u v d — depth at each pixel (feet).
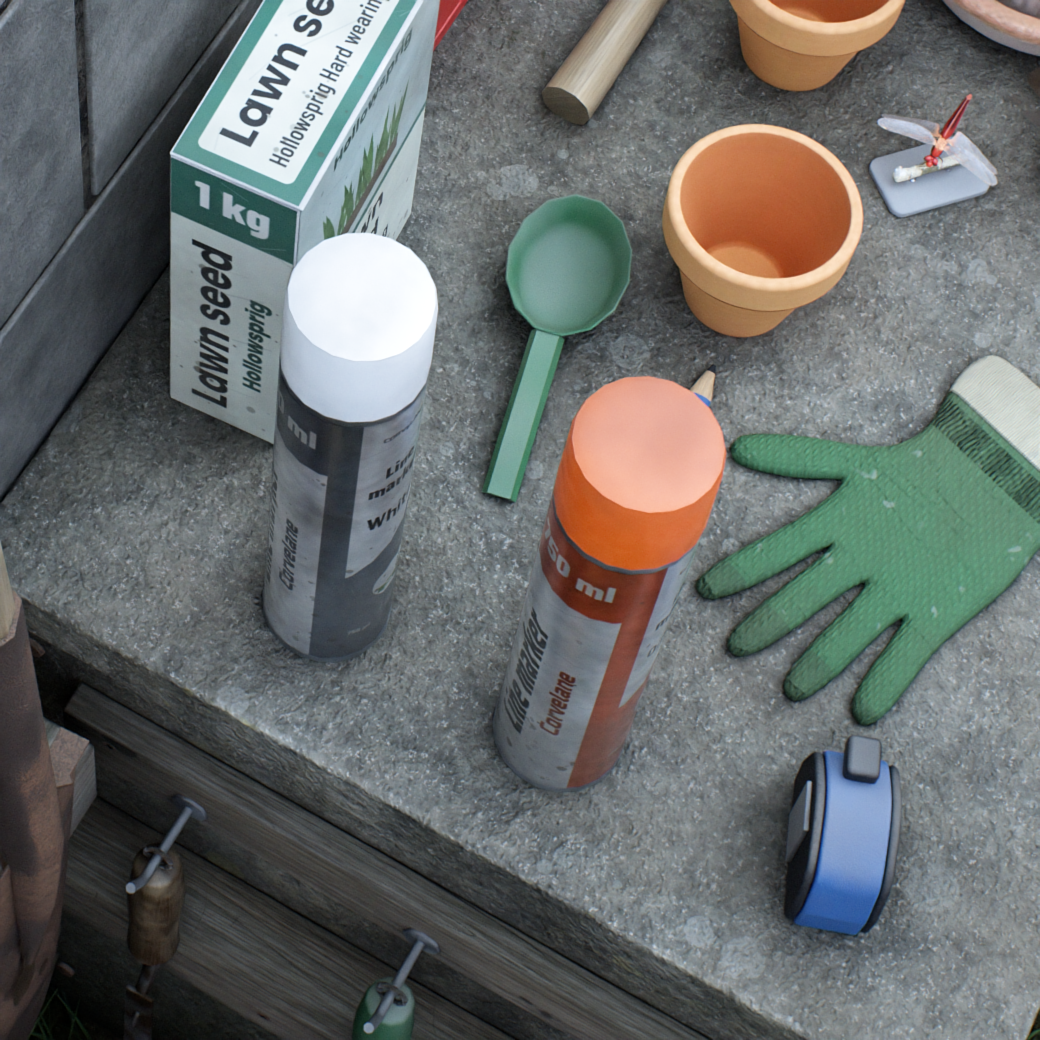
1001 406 4.745
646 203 4.973
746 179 4.797
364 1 4.254
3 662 3.541
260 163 4.089
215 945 5.138
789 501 4.666
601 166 5.012
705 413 3.630
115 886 5.191
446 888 4.667
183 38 4.401
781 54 4.976
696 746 4.429
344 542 4.112
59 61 3.939
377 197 4.582
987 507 4.641
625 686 4.050
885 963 4.252
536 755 4.292
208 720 4.509
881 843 4.132
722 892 4.303
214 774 4.754
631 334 4.828
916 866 4.336
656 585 3.747
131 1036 5.439
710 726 4.447
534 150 5.025
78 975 6.383
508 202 4.964
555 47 5.149
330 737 4.415
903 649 4.500
